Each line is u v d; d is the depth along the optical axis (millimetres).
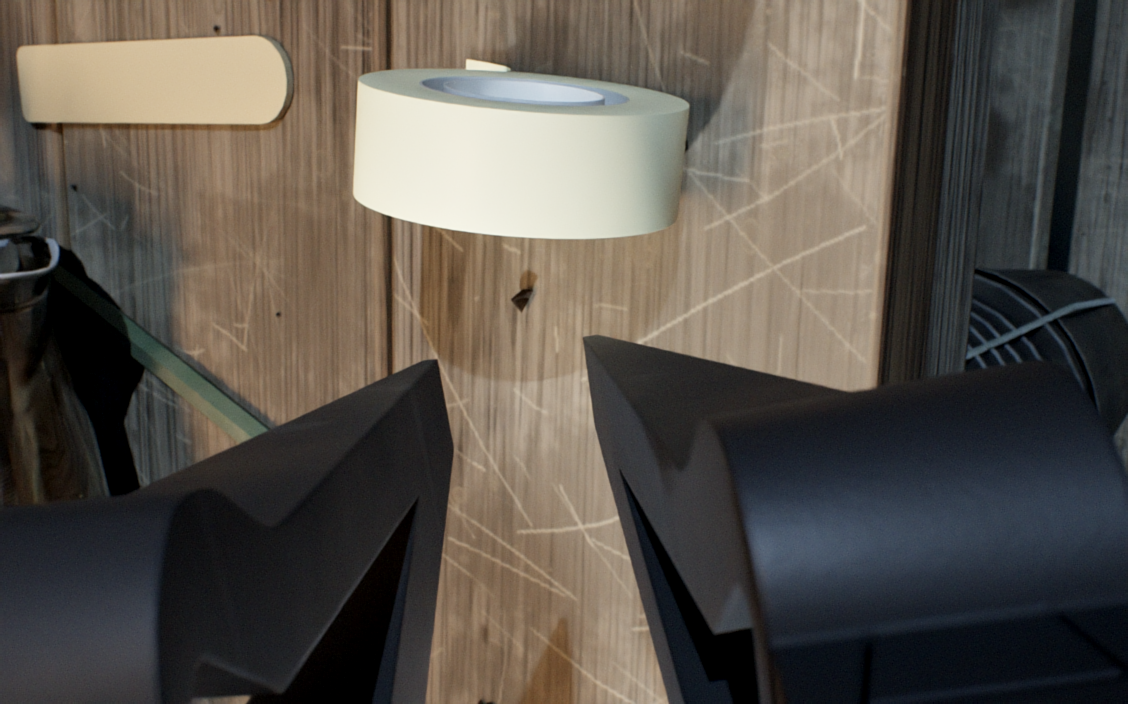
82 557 77
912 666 70
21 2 377
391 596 126
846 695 69
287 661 94
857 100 240
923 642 72
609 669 296
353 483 113
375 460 120
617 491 138
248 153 333
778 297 256
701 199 262
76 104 365
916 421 77
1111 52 696
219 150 339
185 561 79
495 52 285
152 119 348
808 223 250
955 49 300
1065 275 713
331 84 313
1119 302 715
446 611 321
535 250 288
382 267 316
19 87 384
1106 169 708
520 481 301
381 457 122
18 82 384
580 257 281
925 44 241
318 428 123
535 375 293
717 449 78
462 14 288
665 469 101
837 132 244
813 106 246
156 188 356
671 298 270
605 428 140
